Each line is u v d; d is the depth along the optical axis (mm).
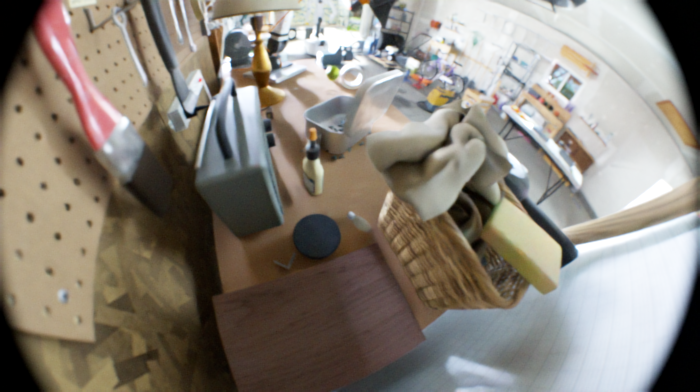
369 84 266
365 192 377
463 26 3332
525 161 2347
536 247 132
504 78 3129
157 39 120
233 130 219
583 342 61
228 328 151
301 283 195
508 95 3047
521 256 131
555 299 158
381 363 153
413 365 267
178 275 202
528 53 2268
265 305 175
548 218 206
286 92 594
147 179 112
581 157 1970
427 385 187
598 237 119
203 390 120
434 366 229
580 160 2007
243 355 138
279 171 380
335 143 396
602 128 1376
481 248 182
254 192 213
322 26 3291
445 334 323
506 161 177
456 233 156
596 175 1738
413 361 283
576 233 164
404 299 197
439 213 159
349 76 753
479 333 243
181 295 189
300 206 339
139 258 132
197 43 384
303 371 140
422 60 4902
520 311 210
